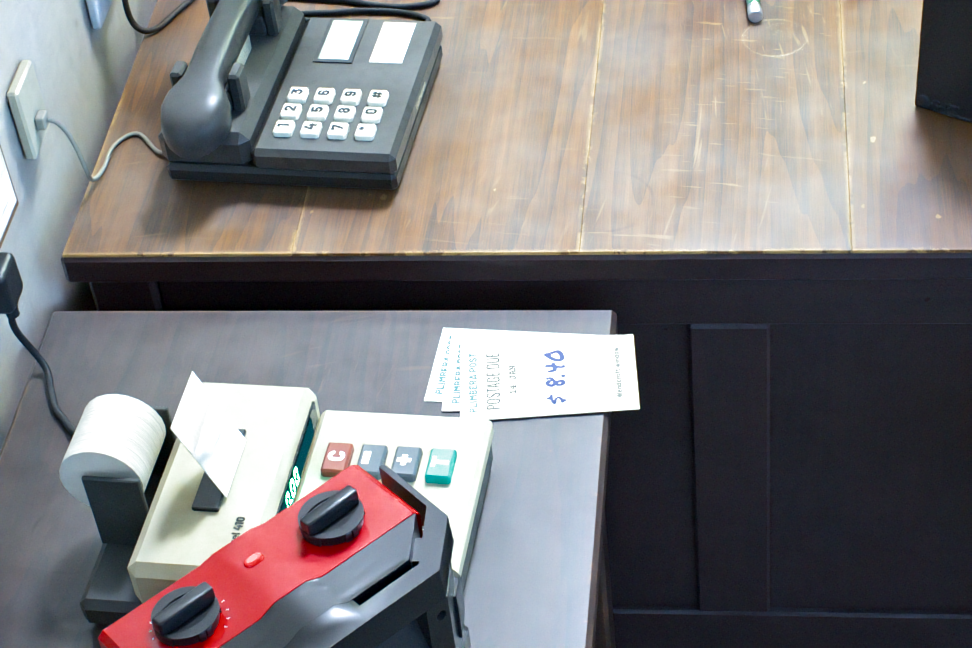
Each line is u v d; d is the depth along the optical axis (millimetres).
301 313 1737
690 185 1754
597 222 1729
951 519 1923
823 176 1748
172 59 1956
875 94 1825
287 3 2010
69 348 1729
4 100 1716
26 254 1767
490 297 1774
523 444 1603
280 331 1722
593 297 1763
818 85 1842
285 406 1549
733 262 1692
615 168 1780
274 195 1792
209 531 1462
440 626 1228
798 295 1741
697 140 1799
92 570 1513
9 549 1568
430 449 1541
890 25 1899
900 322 1751
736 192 1742
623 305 1766
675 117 1825
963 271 1677
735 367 1804
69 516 1588
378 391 1660
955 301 1730
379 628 1186
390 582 1205
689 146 1793
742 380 1814
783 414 1849
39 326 1798
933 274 1682
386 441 1551
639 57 1896
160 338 1729
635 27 1931
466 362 1673
